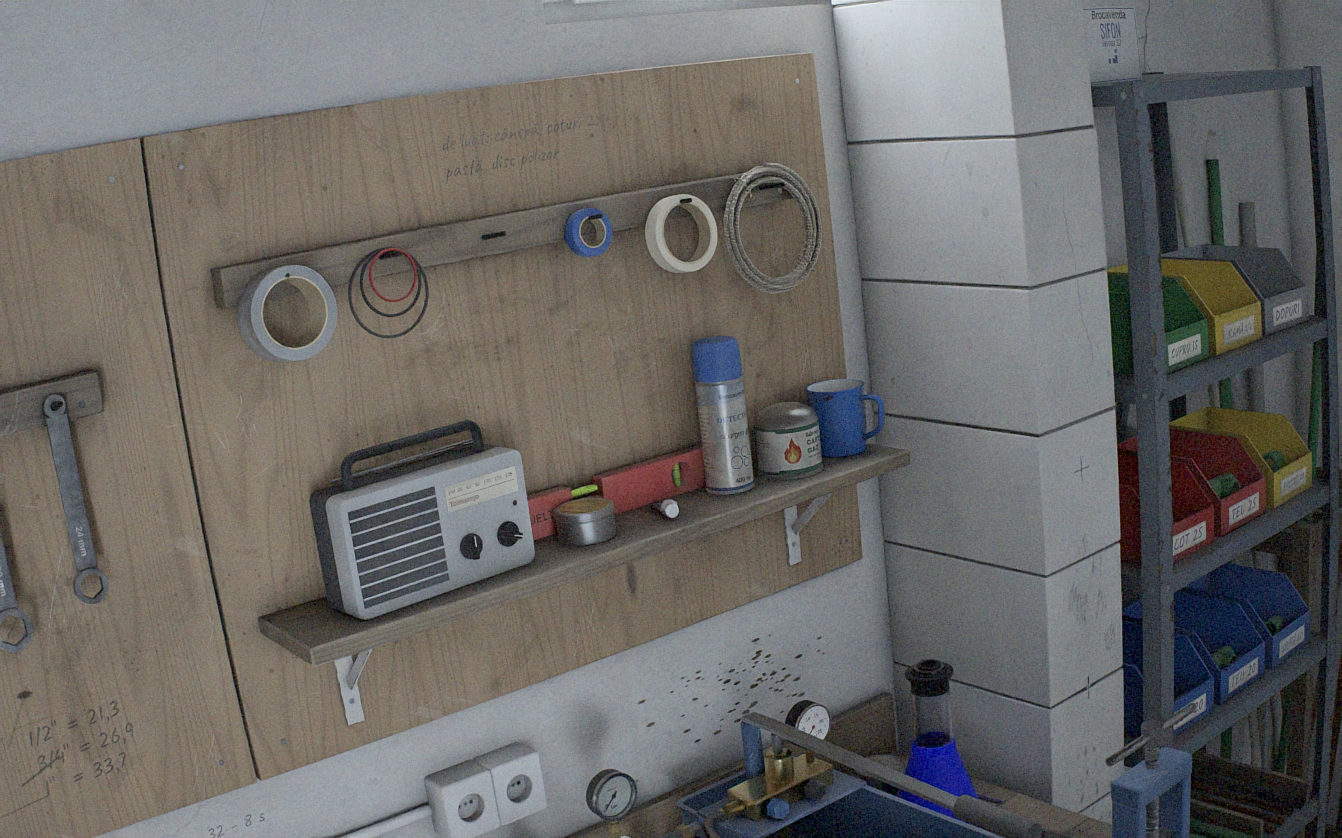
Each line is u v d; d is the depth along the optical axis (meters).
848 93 2.186
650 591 2.037
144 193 1.554
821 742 1.871
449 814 1.835
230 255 1.626
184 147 1.577
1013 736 2.193
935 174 2.086
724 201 2.011
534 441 1.901
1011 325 2.036
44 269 1.491
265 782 1.726
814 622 2.263
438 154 1.777
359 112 1.707
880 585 2.344
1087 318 2.085
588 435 1.951
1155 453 2.134
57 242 1.497
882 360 2.255
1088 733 2.189
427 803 1.871
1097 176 2.073
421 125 1.759
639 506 1.969
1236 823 2.573
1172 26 2.722
